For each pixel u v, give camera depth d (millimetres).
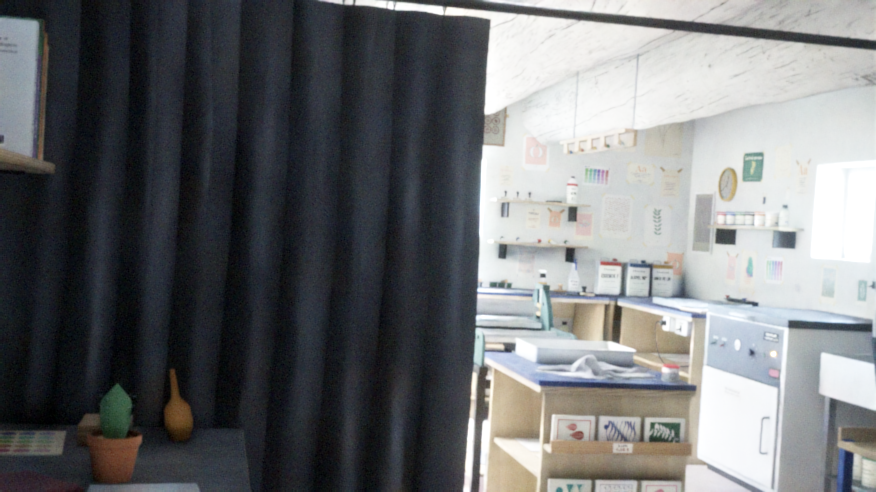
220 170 2362
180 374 2361
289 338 2402
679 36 3611
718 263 7878
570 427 3791
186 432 2144
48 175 2291
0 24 1949
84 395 2320
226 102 2365
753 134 7468
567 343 4589
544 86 4952
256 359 2387
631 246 8334
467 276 2475
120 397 1801
